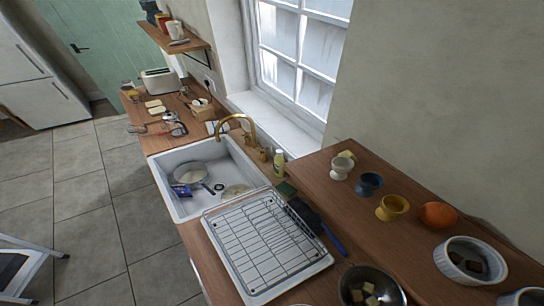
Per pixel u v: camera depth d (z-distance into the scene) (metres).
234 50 1.315
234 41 1.277
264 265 0.919
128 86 1.826
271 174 1.277
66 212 2.089
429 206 0.469
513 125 0.362
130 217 2.046
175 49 1.253
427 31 0.395
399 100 0.502
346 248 0.971
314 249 0.965
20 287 1.470
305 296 0.842
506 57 0.331
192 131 1.560
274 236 0.912
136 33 2.593
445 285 0.402
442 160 0.487
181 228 1.042
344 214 0.506
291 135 1.210
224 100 1.602
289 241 0.991
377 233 0.473
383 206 0.459
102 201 2.173
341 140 0.744
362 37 0.501
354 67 0.558
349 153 0.589
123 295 1.603
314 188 0.558
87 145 2.759
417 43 0.417
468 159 0.442
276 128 1.254
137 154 2.639
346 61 0.569
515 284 0.404
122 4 2.365
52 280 1.678
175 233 1.934
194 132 1.552
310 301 0.831
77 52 2.513
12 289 1.448
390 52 0.466
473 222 0.490
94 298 1.592
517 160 0.380
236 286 0.849
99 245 1.863
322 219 1.072
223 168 1.618
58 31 2.330
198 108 1.590
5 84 2.462
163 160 1.445
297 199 1.091
